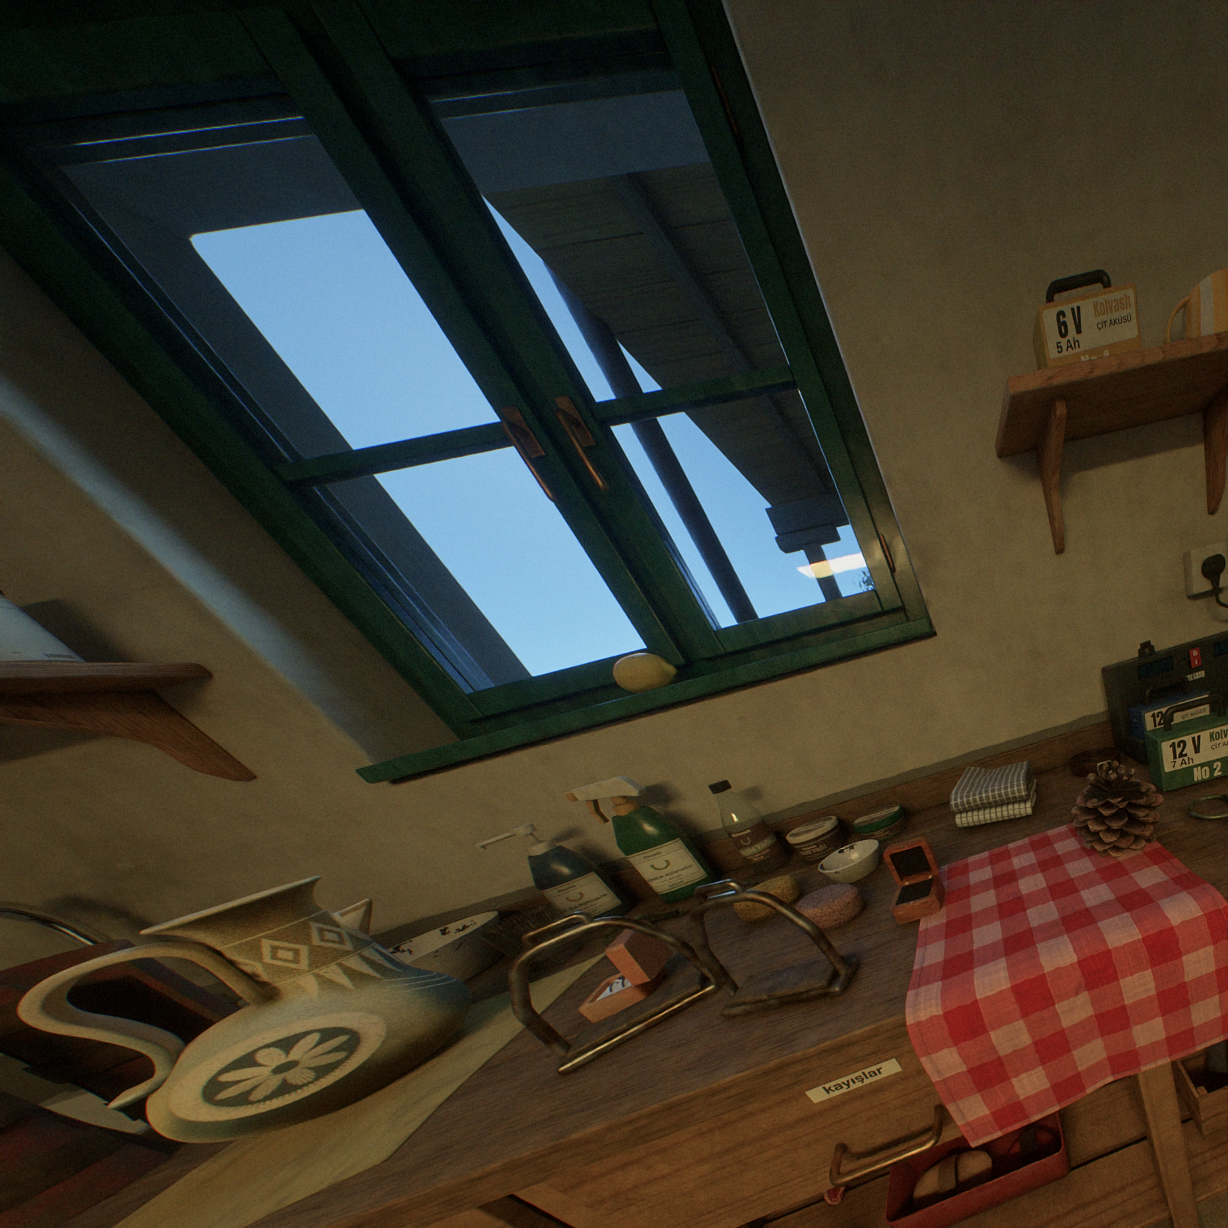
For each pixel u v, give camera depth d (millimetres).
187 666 565
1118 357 534
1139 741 753
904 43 506
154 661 566
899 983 387
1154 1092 526
